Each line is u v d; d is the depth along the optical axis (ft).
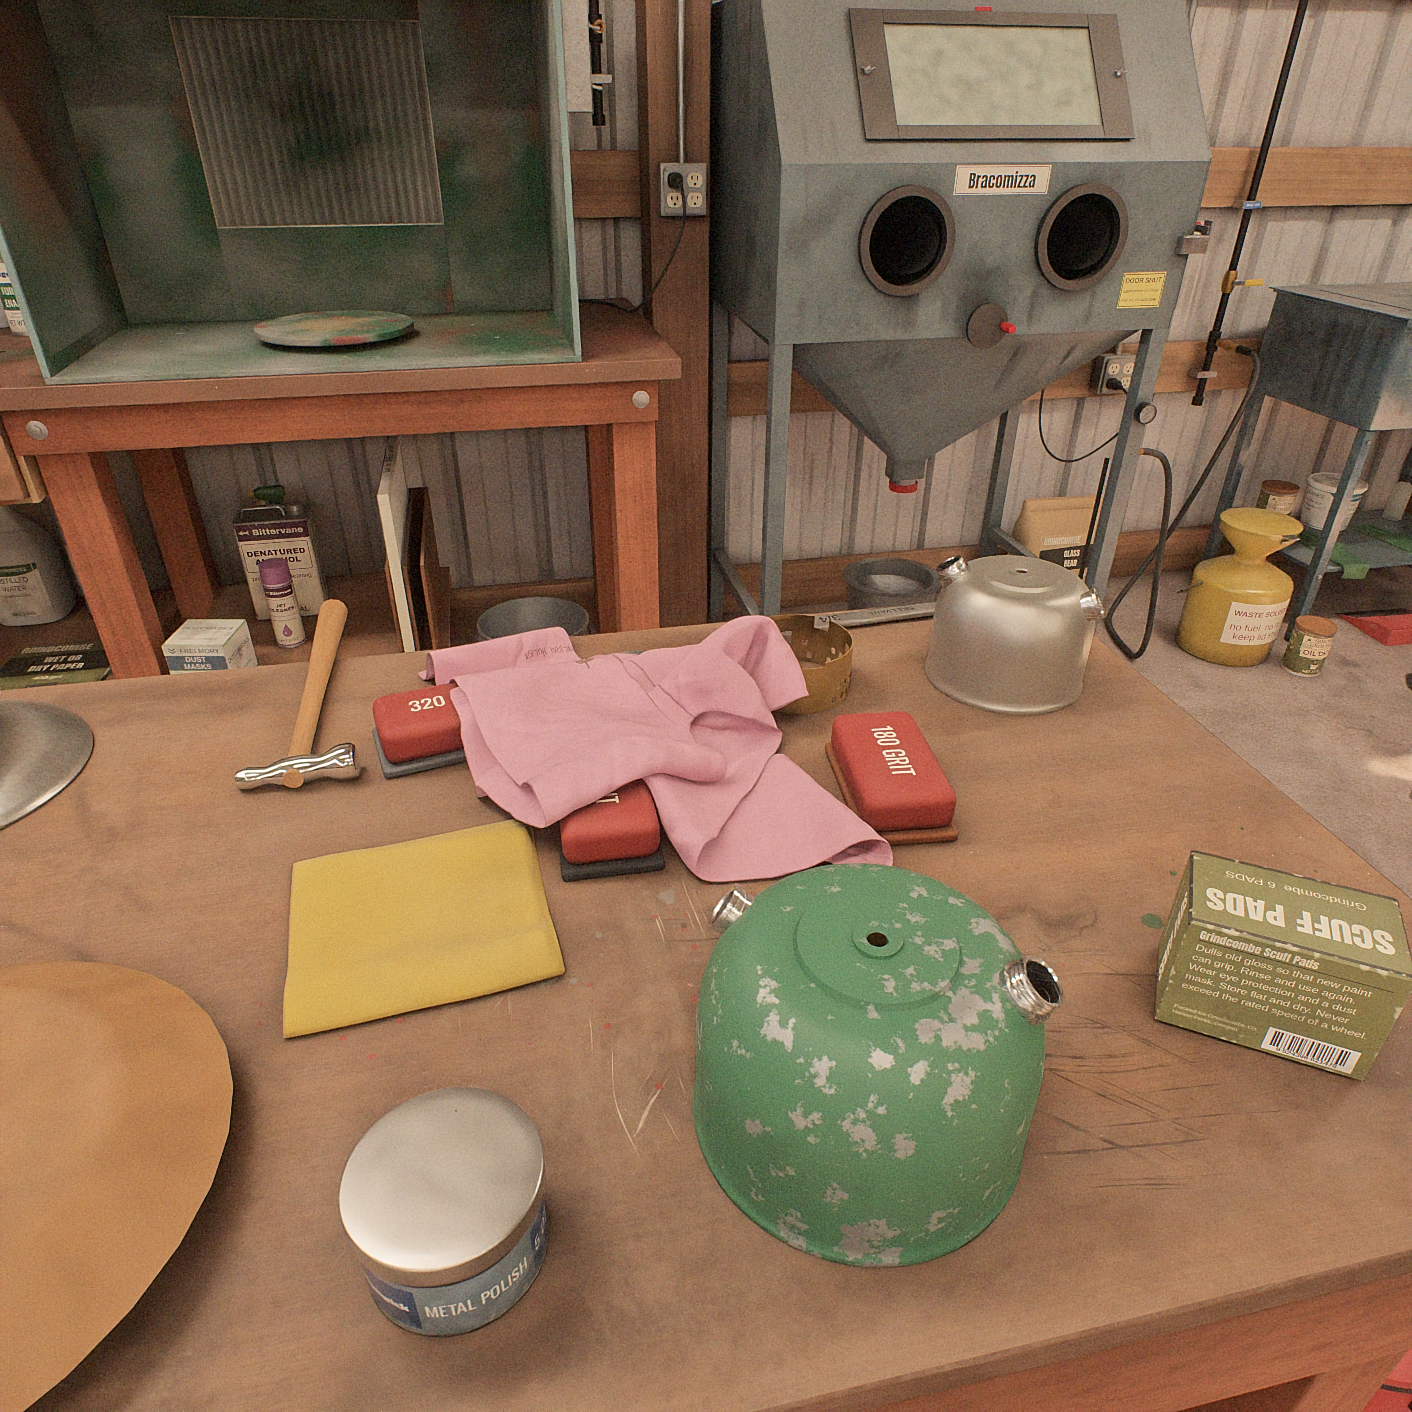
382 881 2.010
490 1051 1.672
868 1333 1.292
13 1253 1.221
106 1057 1.469
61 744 2.383
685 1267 1.364
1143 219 6.643
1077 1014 1.745
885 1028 1.272
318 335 6.064
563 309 6.462
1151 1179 1.478
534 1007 1.753
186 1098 1.463
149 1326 1.295
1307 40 8.354
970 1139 1.259
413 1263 1.192
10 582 7.568
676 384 8.084
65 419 5.739
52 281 5.677
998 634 2.506
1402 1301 1.487
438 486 8.682
